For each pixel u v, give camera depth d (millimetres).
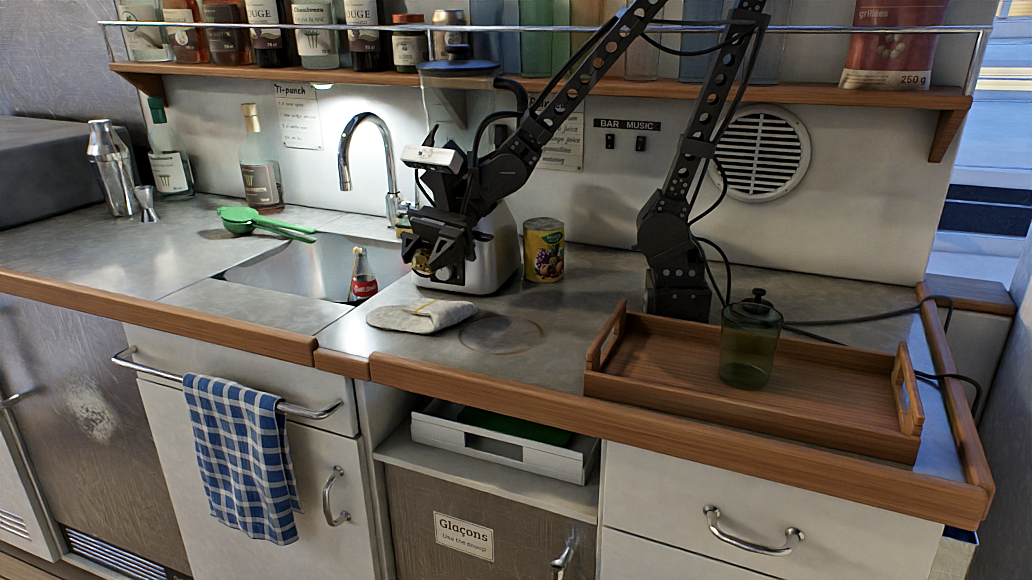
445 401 1180
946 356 915
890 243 1144
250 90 1578
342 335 1022
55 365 1372
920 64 961
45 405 1453
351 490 1097
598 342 869
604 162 1293
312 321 1068
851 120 1096
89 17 1692
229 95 1610
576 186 1336
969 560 897
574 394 863
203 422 1089
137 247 1395
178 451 1263
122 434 1372
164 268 1285
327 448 1080
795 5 1066
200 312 1071
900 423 783
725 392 853
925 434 779
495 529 1048
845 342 983
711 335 964
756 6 858
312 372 1023
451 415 1146
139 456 1379
